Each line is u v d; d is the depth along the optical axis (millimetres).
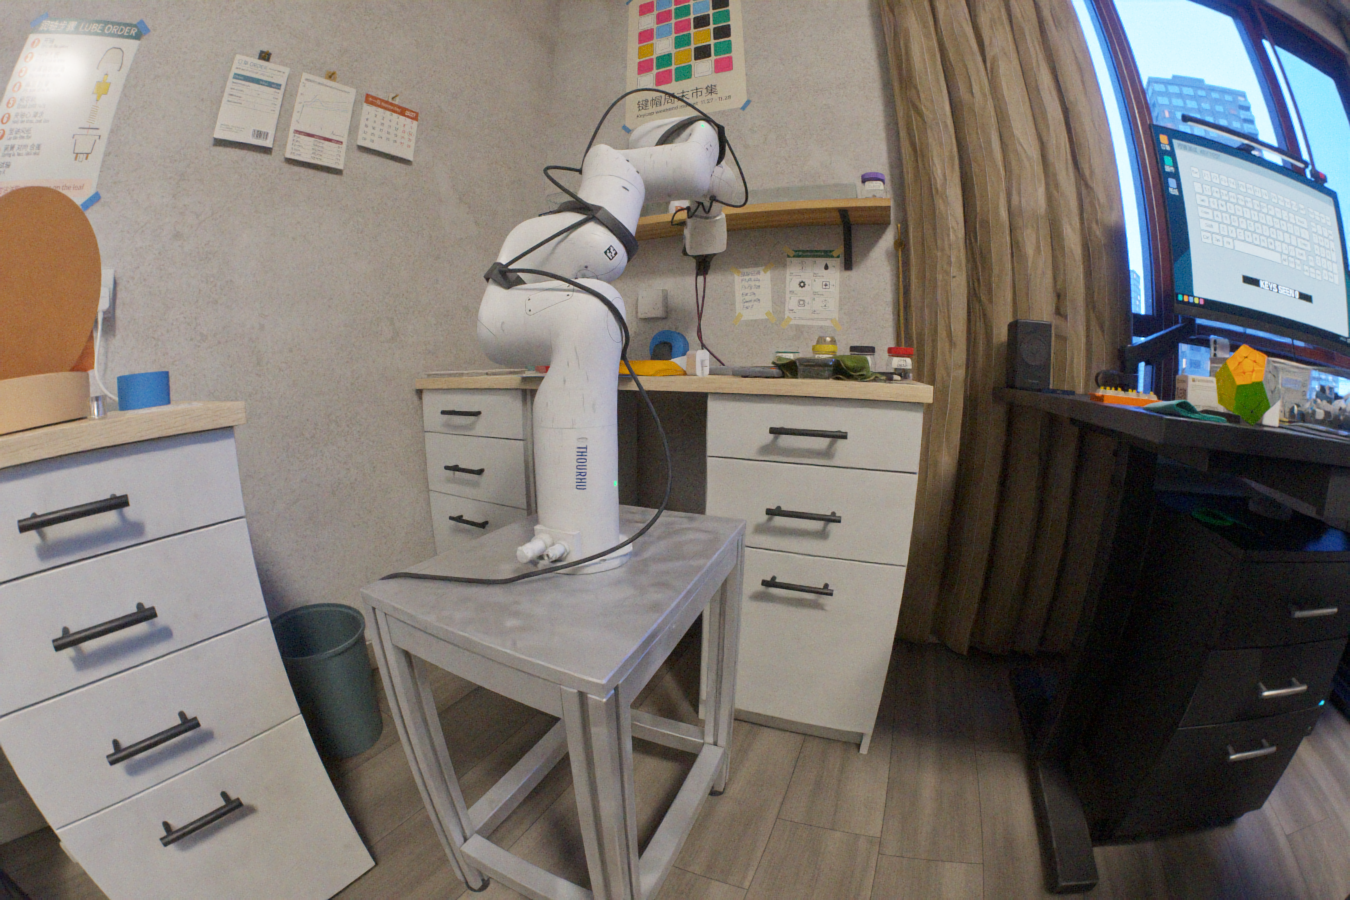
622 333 522
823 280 1247
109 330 469
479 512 1153
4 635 115
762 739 916
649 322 1483
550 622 404
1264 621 302
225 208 648
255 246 734
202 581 346
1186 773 354
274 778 386
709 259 1176
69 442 205
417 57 976
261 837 342
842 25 1068
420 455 1231
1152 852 367
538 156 1516
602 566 516
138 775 222
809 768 819
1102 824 459
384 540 1130
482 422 1103
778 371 826
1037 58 792
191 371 648
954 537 1153
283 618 802
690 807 601
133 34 290
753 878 574
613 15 1355
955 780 719
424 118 1061
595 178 541
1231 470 326
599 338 486
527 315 489
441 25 1007
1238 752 303
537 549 495
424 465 1246
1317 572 246
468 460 1143
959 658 1137
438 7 973
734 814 715
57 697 159
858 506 775
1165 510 544
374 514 1100
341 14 724
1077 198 873
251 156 667
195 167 557
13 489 148
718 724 738
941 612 1188
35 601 160
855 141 1137
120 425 257
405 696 441
